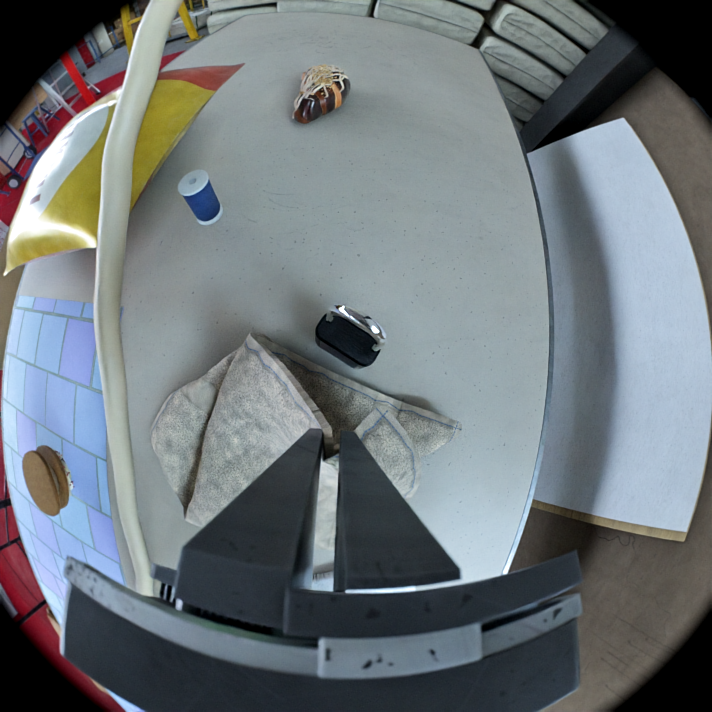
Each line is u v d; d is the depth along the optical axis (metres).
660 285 0.352
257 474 0.199
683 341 0.297
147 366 0.207
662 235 0.324
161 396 0.208
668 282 0.329
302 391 0.138
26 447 0.156
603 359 0.502
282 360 0.216
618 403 0.448
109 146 0.071
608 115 0.381
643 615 0.170
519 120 0.831
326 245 0.243
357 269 0.246
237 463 0.198
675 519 0.223
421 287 0.254
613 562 0.366
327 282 0.240
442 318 0.255
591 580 0.404
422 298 0.253
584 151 0.496
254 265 0.231
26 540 0.124
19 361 0.163
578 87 0.356
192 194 0.174
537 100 0.641
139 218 0.212
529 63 0.440
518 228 0.285
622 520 0.352
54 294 0.184
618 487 0.393
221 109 0.236
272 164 0.241
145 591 0.161
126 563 0.177
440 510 0.241
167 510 0.198
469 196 0.276
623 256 0.446
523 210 0.291
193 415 0.198
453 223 0.268
